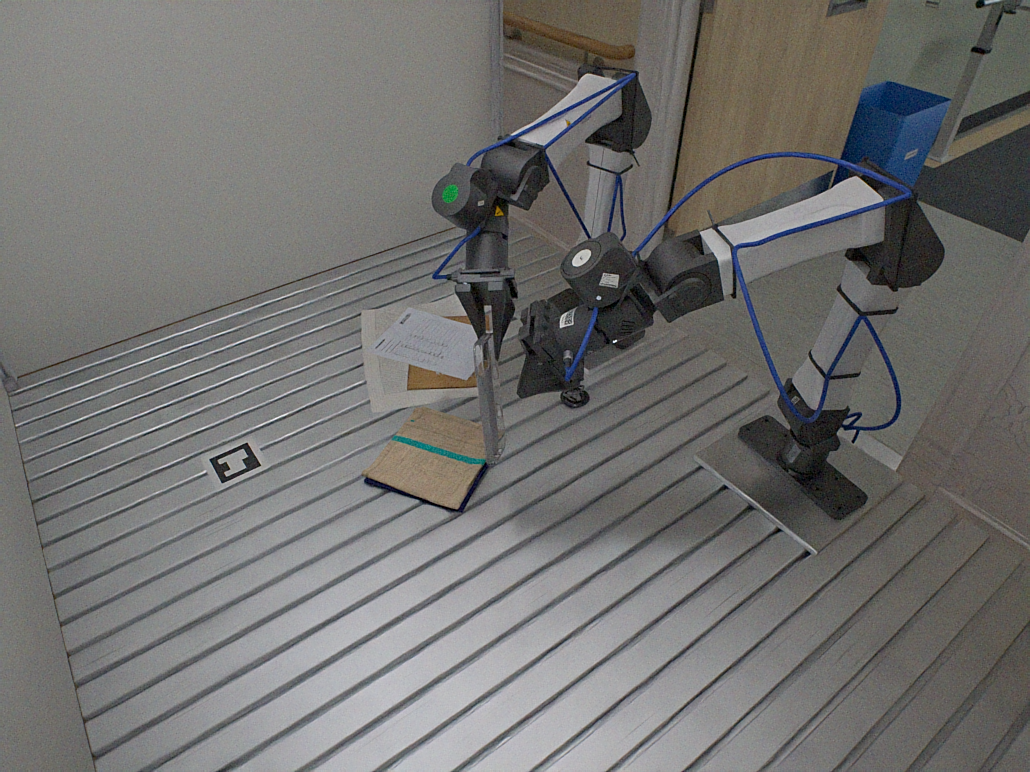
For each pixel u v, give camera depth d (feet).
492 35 4.479
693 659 2.593
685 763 2.308
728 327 8.231
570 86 7.811
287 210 4.325
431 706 2.460
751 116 7.689
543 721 2.419
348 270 4.738
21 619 2.282
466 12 4.306
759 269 2.383
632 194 7.653
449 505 3.117
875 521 3.086
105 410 3.666
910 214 2.209
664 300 2.363
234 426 3.564
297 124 4.060
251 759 2.318
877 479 3.228
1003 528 5.608
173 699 2.472
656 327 4.160
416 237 5.053
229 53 3.624
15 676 1.992
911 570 2.886
